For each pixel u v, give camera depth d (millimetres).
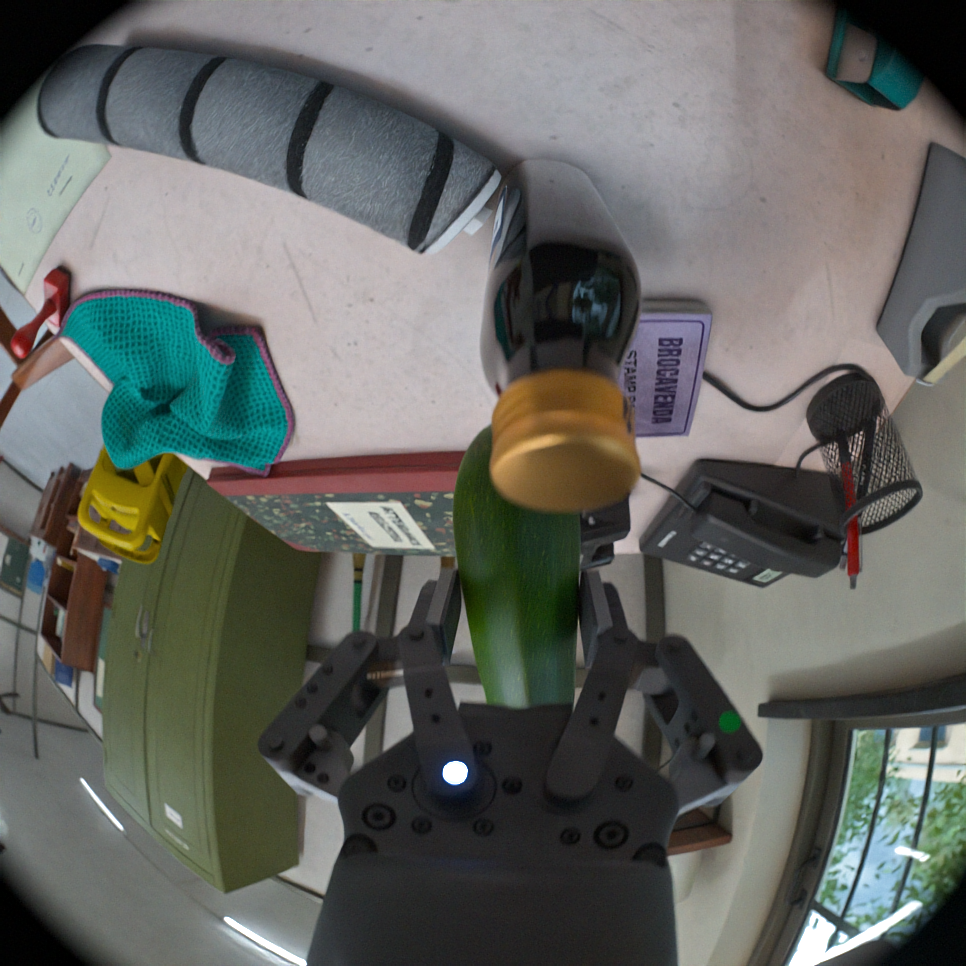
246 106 53
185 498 1237
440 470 321
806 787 325
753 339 183
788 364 191
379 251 164
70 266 107
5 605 1843
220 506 1166
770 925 170
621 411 75
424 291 188
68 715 2489
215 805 685
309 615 1424
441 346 225
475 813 67
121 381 215
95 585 1704
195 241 136
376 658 120
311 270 171
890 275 95
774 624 472
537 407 72
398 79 77
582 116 92
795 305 150
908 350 104
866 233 84
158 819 629
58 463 2031
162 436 234
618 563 1353
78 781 1461
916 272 72
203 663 907
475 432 303
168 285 158
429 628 127
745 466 296
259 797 887
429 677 101
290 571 1332
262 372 240
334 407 282
